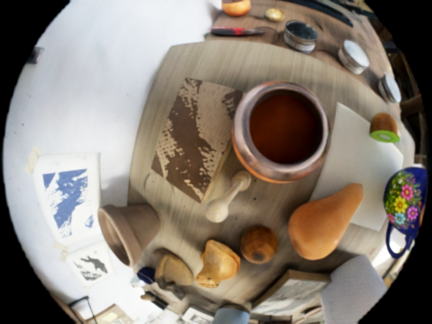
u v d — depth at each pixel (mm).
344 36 128
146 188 227
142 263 269
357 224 103
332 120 121
